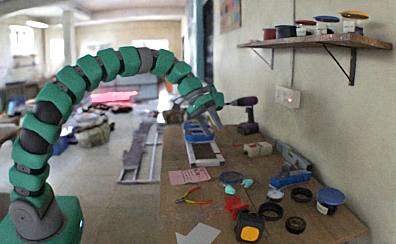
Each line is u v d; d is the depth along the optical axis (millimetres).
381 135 520
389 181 482
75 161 2722
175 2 6956
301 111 968
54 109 519
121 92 6543
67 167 2554
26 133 483
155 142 3325
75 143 3259
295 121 1025
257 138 1284
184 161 1013
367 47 515
